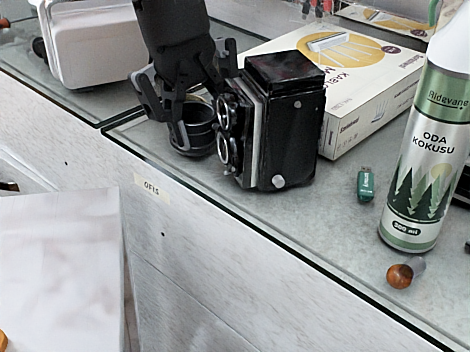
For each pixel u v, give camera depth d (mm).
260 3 959
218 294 663
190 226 633
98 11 715
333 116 599
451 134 423
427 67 413
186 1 519
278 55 547
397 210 490
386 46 759
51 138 805
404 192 474
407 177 465
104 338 491
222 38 605
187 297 730
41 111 783
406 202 478
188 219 629
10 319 507
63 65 707
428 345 446
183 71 558
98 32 700
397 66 706
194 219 619
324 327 537
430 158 441
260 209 570
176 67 559
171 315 796
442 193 463
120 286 542
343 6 820
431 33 743
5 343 482
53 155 831
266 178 564
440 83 405
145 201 684
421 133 435
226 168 574
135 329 802
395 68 701
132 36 728
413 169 456
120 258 574
